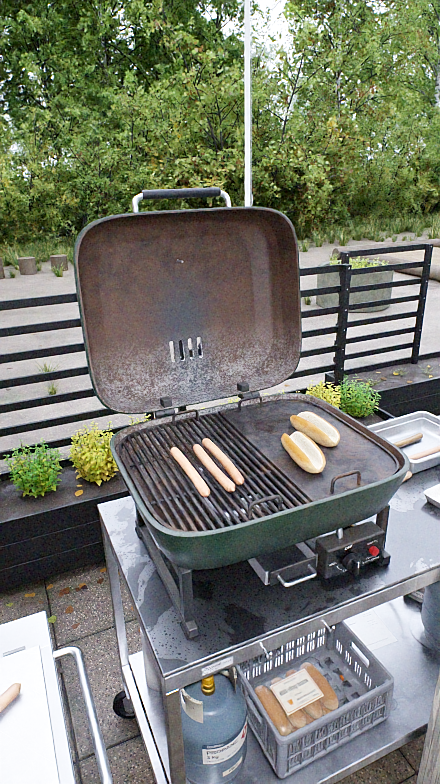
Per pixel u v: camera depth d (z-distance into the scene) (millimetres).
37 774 823
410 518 1456
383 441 1292
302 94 16181
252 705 1521
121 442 1335
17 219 12193
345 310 3108
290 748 1401
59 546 2419
